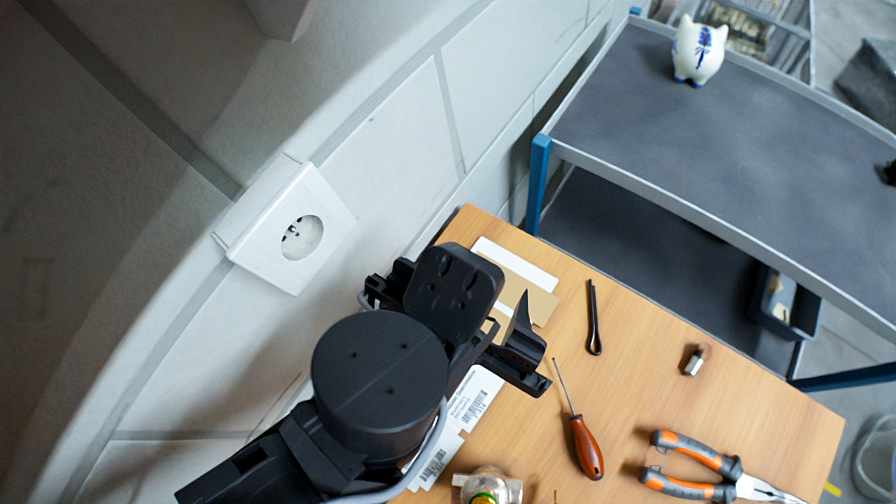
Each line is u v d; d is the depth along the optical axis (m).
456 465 0.372
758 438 0.317
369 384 0.139
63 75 0.107
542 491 0.345
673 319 0.397
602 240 0.830
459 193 0.526
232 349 0.285
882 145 0.437
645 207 0.846
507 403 0.393
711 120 0.521
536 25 0.451
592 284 0.435
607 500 0.328
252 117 0.203
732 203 0.453
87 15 0.102
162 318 0.211
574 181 0.913
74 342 0.159
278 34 0.167
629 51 0.620
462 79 0.377
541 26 0.465
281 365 0.360
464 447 0.380
